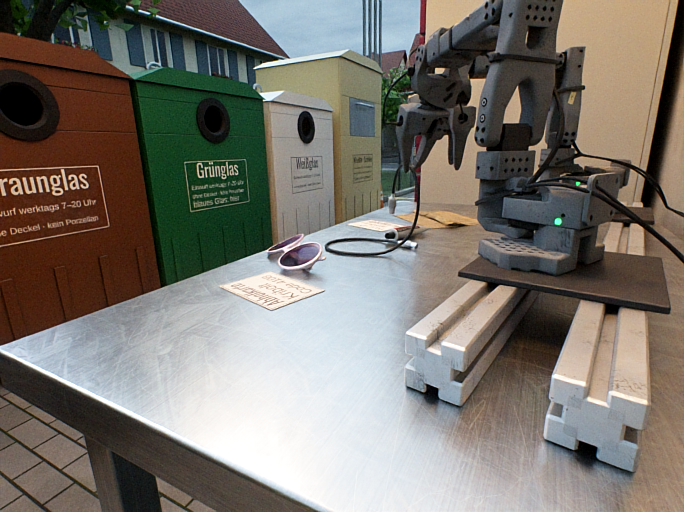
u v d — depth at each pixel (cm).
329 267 51.7
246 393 25.0
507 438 20.6
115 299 219.1
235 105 284.2
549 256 32.3
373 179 511.0
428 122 52.6
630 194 94.5
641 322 24.8
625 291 28.5
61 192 189.3
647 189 102.0
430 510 16.6
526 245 36.1
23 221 176.6
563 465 18.8
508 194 37.8
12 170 170.9
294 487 17.9
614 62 89.8
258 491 18.6
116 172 212.7
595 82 92.4
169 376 27.1
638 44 87.0
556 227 33.3
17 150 171.8
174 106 240.3
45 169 182.2
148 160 229.2
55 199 187.3
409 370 24.7
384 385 25.5
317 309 38.1
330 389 25.2
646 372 19.4
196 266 269.5
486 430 21.3
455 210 96.9
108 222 211.6
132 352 30.5
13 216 173.0
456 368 22.6
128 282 225.9
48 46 176.4
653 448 19.7
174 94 239.3
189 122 251.2
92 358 29.8
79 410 26.2
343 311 37.5
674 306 36.9
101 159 204.8
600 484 17.7
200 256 271.6
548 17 34.1
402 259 54.7
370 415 22.7
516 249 34.7
